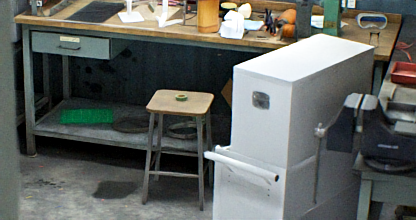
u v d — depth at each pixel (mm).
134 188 5330
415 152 3304
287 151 3660
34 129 5683
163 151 5328
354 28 5172
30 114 5653
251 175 3806
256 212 3837
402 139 3307
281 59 3803
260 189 3792
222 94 5309
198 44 5127
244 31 5067
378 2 5286
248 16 5330
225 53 5729
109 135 5577
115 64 6019
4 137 1524
